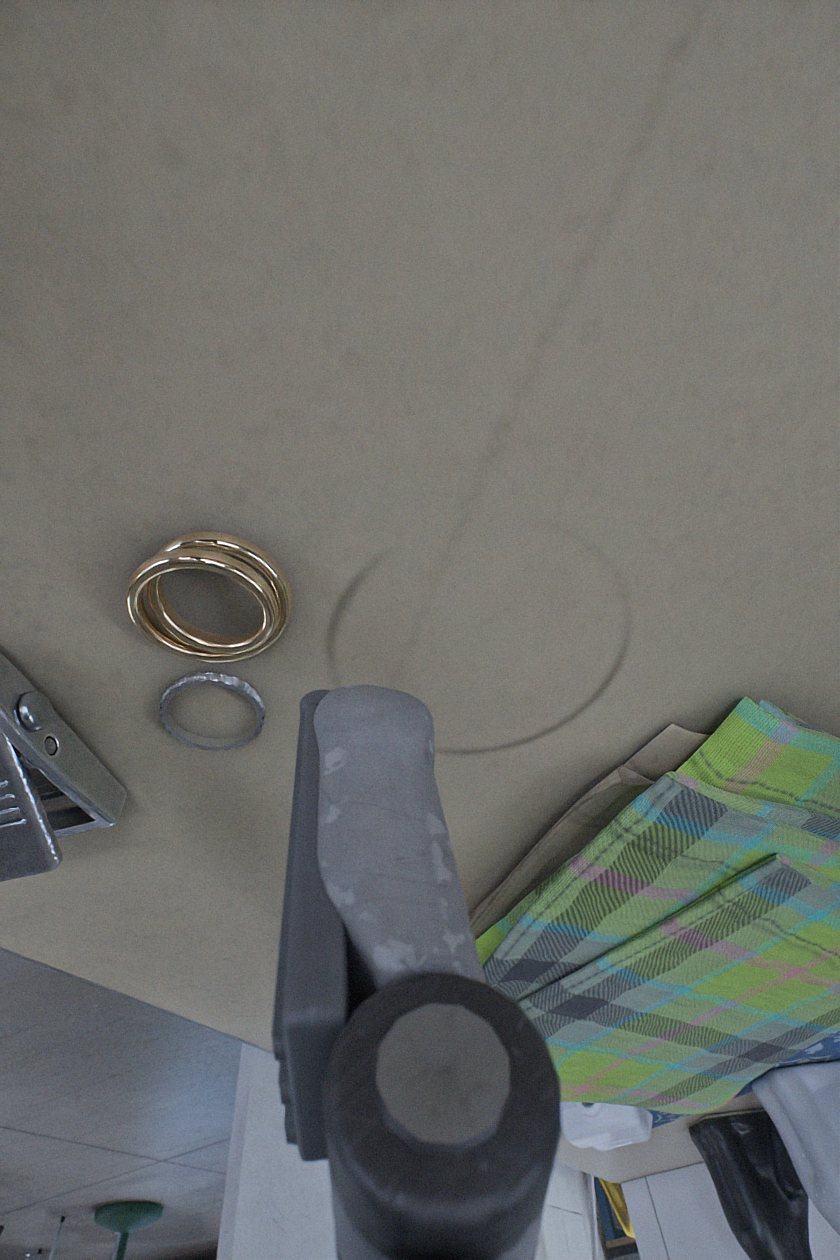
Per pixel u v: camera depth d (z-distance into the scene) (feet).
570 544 0.363
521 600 0.384
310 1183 4.498
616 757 0.485
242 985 0.665
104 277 0.262
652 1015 0.625
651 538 0.365
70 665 0.385
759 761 0.440
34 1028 7.400
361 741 0.185
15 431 0.297
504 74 0.234
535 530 0.355
